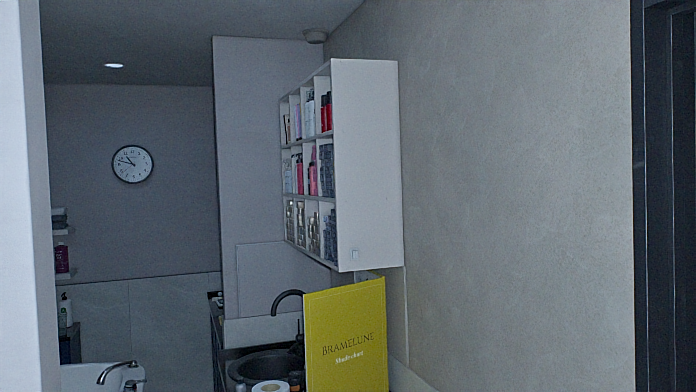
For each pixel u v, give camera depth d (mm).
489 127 1397
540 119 1201
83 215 3861
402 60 1899
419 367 1883
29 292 685
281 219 2815
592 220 1065
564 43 1117
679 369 960
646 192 939
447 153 1618
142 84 3950
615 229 1010
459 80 1531
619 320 1011
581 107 1079
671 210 949
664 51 944
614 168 1006
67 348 3501
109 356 3933
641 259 954
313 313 1794
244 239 2755
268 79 2773
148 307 4012
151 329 4023
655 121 941
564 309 1155
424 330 1830
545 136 1188
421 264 1828
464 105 1511
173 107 4042
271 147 2788
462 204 1547
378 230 1927
